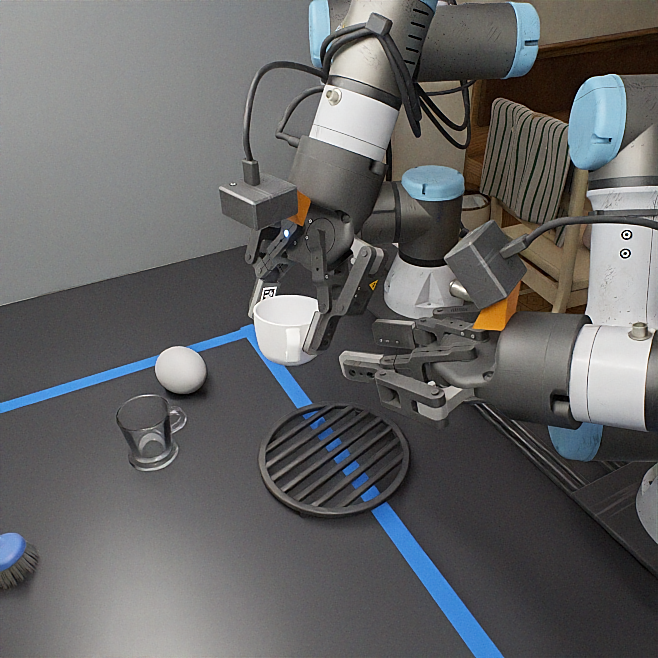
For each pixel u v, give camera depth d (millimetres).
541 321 388
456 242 898
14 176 950
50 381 868
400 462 708
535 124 1683
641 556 588
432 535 643
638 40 2848
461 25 527
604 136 475
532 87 2625
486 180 1951
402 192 850
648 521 606
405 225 854
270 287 548
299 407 811
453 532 645
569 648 543
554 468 689
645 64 2896
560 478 683
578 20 2646
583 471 710
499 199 1935
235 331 960
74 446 762
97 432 781
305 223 508
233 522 662
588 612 570
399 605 580
